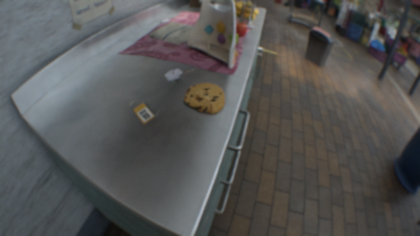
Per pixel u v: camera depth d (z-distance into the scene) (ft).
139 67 1.751
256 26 2.864
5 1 0.816
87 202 2.456
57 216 1.843
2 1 0.787
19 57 1.136
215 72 1.680
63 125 1.153
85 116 1.232
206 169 0.959
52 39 1.459
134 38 2.373
